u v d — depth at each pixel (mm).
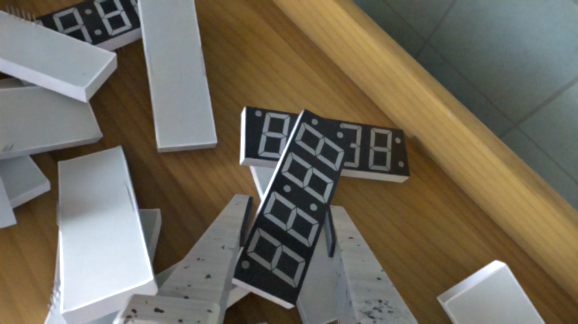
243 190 212
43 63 190
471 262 216
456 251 217
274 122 207
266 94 236
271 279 167
